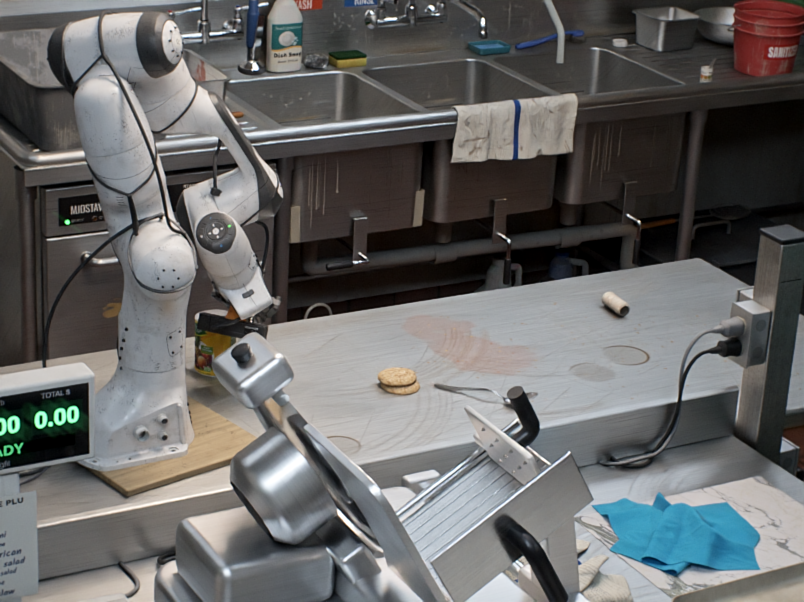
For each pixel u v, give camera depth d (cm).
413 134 502.8
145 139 299.1
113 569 288.8
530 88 546.8
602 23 599.5
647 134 547.9
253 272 336.6
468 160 513.2
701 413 336.8
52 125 465.6
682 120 552.2
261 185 332.1
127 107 300.8
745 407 341.1
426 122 503.5
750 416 340.2
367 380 356.3
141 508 288.6
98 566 288.6
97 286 477.3
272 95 541.2
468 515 257.8
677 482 324.5
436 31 571.9
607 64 587.3
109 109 299.3
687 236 565.5
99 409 318.3
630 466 328.1
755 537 306.4
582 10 594.2
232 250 326.4
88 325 480.0
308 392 350.2
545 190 538.0
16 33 504.2
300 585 265.3
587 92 592.5
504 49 575.1
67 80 306.1
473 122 509.9
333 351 367.8
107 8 520.1
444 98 568.6
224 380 253.4
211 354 352.7
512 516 245.4
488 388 355.7
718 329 329.3
